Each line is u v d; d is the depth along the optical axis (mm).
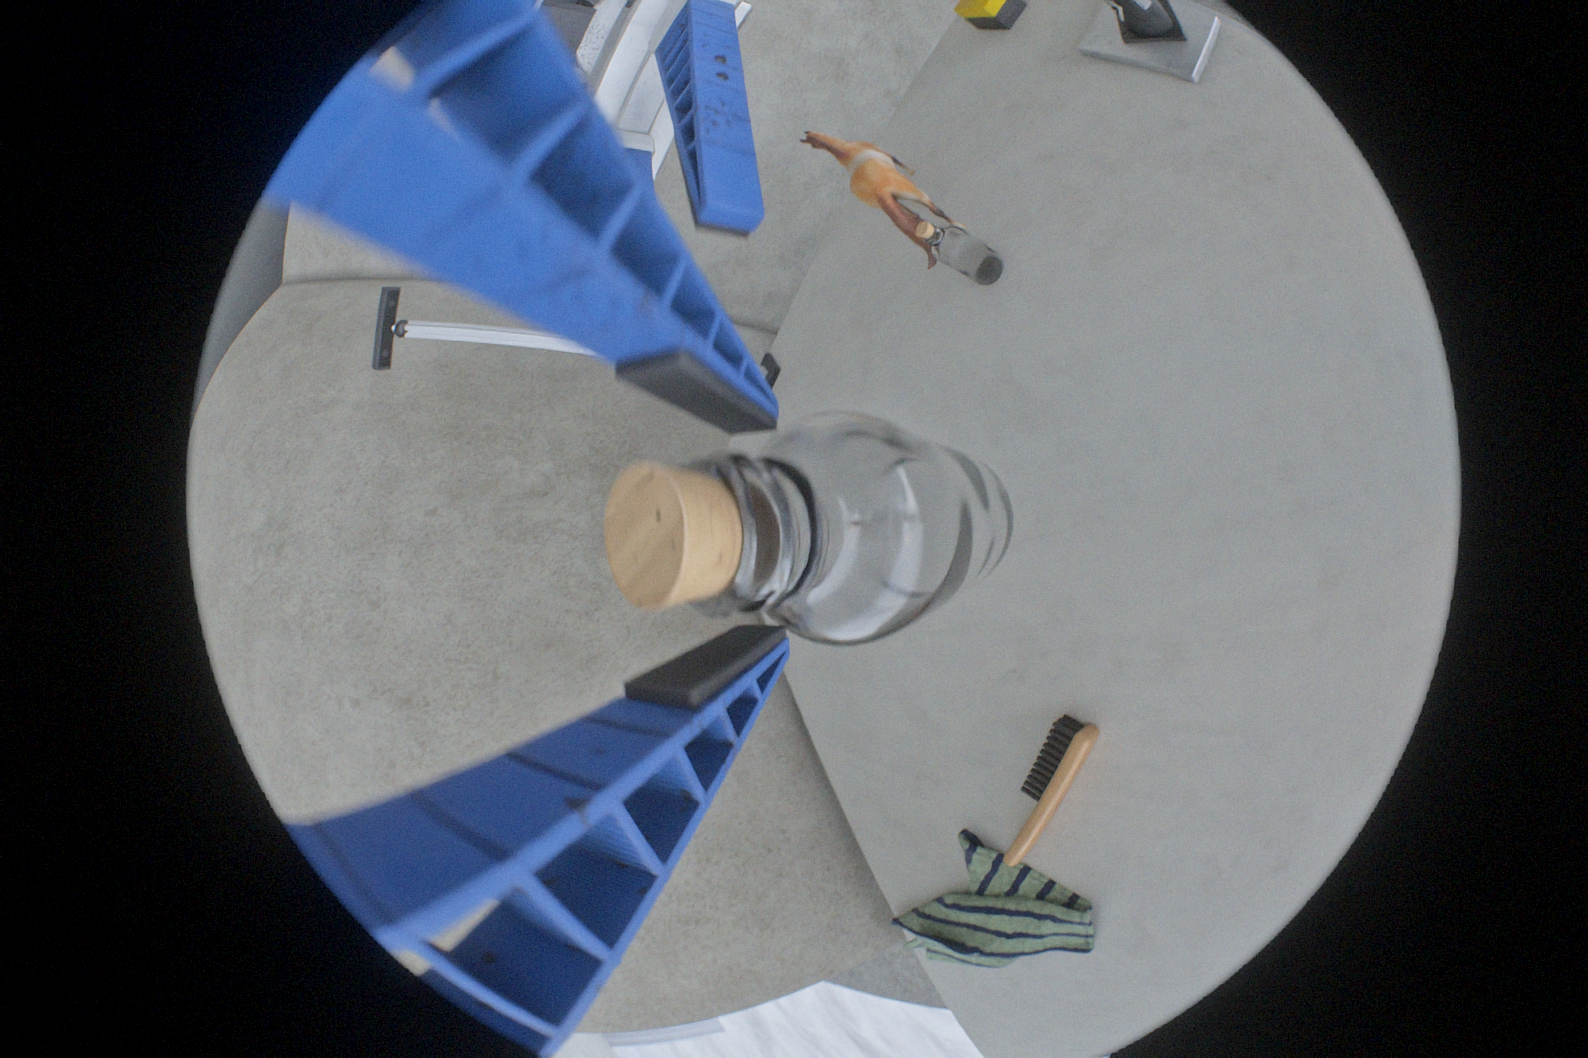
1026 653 358
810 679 631
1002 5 294
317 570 392
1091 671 304
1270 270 180
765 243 1527
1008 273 386
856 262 588
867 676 529
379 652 403
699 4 57
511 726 464
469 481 690
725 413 60
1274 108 110
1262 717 177
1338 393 148
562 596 649
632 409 1070
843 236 617
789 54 983
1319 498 165
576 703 541
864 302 571
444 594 531
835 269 630
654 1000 255
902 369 508
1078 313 327
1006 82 353
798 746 654
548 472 807
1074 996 186
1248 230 188
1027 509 370
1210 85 159
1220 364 228
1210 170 199
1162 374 269
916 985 1248
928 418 473
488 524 658
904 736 468
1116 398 303
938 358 463
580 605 656
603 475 876
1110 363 306
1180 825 203
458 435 741
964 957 302
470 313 1024
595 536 764
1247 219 185
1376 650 104
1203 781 201
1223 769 191
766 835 520
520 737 460
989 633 393
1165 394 268
